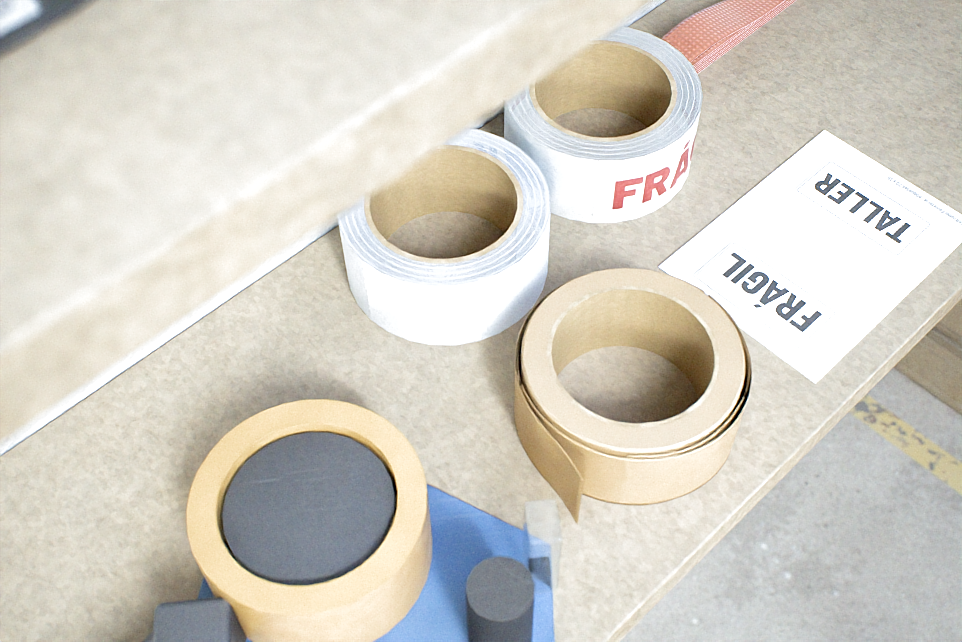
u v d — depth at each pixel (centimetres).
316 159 21.4
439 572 52.4
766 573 178.3
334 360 59.6
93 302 19.5
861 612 174.4
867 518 183.6
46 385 19.8
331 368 59.3
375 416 51.6
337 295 62.1
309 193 21.9
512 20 23.3
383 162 23.0
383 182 23.4
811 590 176.6
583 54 66.9
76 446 56.7
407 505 49.0
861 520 183.4
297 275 62.9
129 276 19.7
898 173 67.0
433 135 23.7
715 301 56.2
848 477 188.0
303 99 22.0
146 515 54.4
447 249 63.9
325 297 62.0
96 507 54.7
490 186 62.6
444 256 63.6
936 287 62.0
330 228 65.0
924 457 190.0
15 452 56.5
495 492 55.0
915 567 178.6
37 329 18.9
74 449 56.6
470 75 23.3
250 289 62.4
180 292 20.9
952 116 69.7
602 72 68.1
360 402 58.1
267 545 48.4
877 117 69.7
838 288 61.9
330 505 49.3
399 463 50.2
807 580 177.5
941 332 187.3
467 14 23.4
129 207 20.4
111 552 53.3
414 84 22.3
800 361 59.1
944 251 63.4
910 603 175.2
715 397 52.4
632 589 52.1
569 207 64.4
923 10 75.6
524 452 56.3
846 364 59.2
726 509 54.4
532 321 55.0
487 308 58.3
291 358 59.7
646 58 65.9
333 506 49.3
